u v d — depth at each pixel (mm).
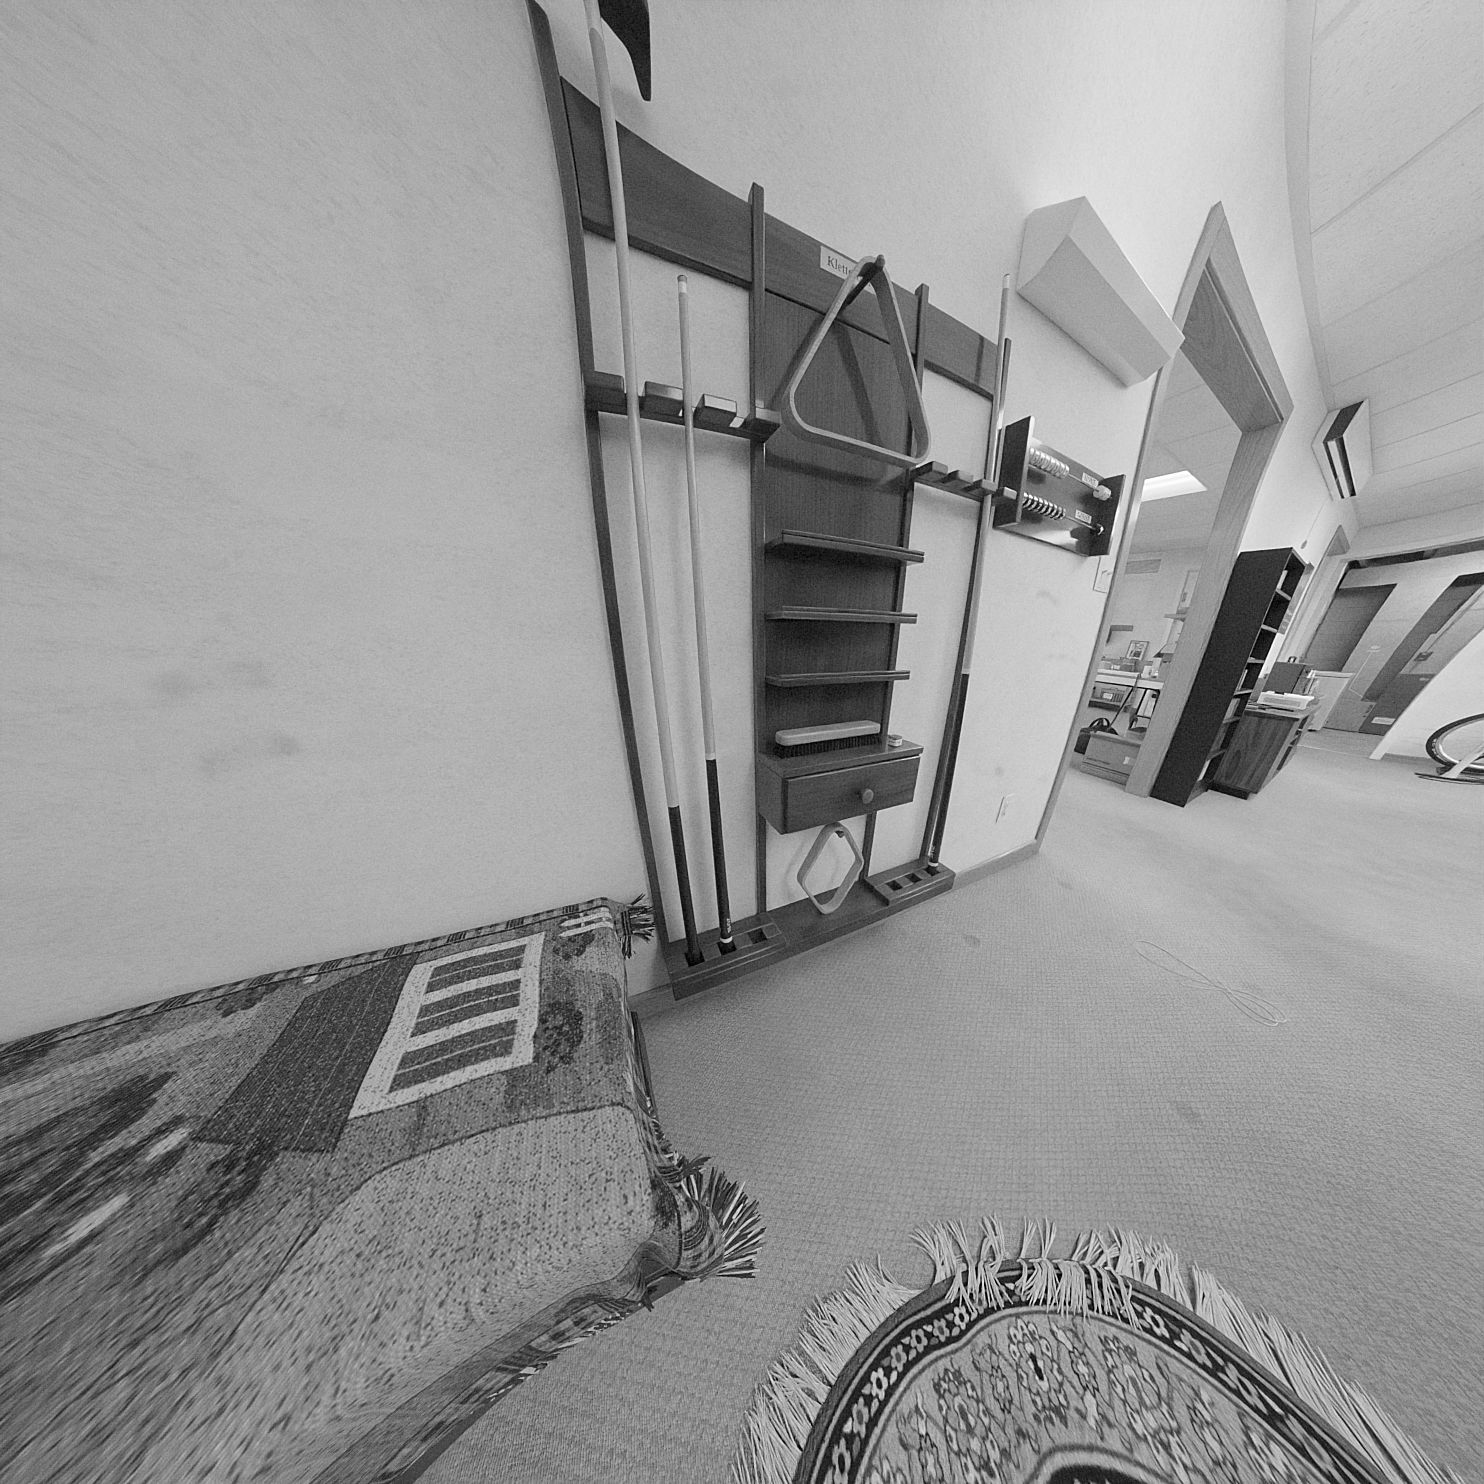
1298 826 1799
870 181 481
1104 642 1264
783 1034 887
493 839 621
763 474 577
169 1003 408
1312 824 1815
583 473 491
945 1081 770
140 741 373
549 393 437
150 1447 190
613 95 355
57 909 393
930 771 1082
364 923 567
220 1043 370
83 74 269
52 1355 217
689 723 706
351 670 452
